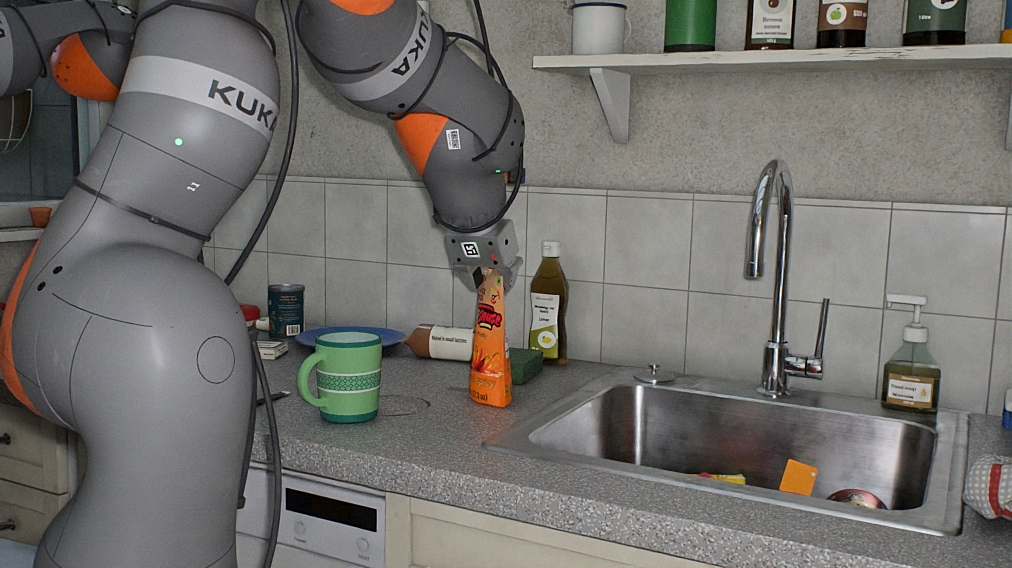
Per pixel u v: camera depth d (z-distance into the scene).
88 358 0.715
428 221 1.746
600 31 1.426
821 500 0.982
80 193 0.791
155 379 0.717
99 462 0.734
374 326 1.832
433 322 1.767
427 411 1.288
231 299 0.788
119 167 0.782
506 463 1.082
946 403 1.369
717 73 1.476
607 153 1.576
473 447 1.137
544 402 1.350
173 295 0.740
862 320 1.409
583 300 1.618
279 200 1.906
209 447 0.755
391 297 1.805
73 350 0.719
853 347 1.420
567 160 1.612
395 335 1.730
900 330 1.386
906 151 1.363
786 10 1.333
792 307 1.455
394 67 1.000
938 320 1.361
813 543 0.878
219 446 0.764
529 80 1.627
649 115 1.535
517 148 1.170
